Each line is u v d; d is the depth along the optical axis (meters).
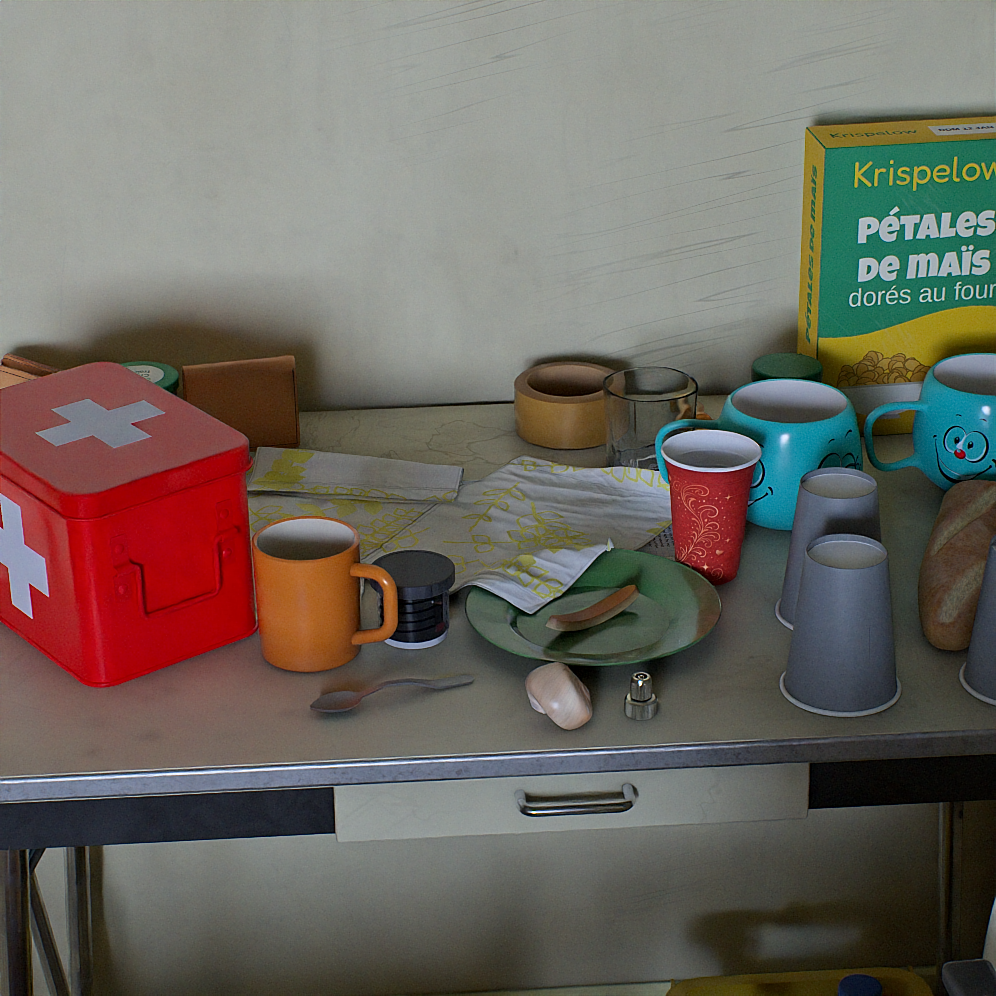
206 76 2.276
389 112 2.302
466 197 2.341
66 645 1.928
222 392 2.282
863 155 2.211
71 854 2.504
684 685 1.906
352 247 2.353
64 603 1.909
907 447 2.302
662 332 2.410
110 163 2.303
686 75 2.308
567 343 2.408
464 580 2.056
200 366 2.278
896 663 1.933
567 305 2.392
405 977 2.694
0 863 1.898
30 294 2.349
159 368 2.303
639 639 1.964
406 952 2.681
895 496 2.207
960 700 1.880
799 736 1.835
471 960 2.691
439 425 2.363
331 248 2.351
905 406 2.161
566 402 2.287
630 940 2.695
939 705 1.873
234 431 1.941
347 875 2.636
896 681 1.890
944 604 1.948
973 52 2.318
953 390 2.142
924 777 1.923
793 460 2.083
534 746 1.828
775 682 1.908
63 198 2.313
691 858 2.658
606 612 1.991
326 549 1.966
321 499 2.207
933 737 1.839
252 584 1.975
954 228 2.251
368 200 2.335
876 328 2.281
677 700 1.886
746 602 2.028
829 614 1.840
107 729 1.858
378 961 2.683
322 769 1.813
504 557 2.098
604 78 2.303
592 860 2.650
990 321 2.294
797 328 2.418
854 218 2.234
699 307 2.402
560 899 2.667
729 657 1.945
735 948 2.709
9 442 1.931
